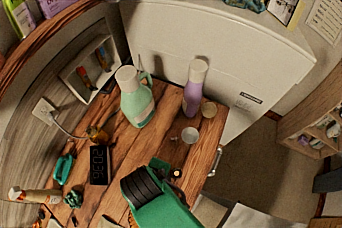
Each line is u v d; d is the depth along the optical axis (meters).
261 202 1.022
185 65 0.551
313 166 1.125
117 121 0.546
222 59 0.443
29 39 0.125
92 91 0.516
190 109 0.498
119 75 0.338
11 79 0.098
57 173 0.350
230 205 0.454
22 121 0.248
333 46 0.458
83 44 0.415
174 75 0.637
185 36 0.434
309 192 0.941
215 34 0.377
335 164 0.836
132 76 0.336
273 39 0.289
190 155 0.482
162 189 0.158
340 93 0.478
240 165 1.262
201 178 0.438
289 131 1.145
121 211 0.365
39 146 0.334
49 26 0.135
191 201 0.396
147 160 0.470
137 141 0.506
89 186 0.400
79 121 0.542
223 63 0.455
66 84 0.399
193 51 0.474
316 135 0.882
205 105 0.523
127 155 0.476
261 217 0.363
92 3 0.192
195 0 0.343
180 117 0.561
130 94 0.379
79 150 0.471
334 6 0.242
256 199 1.049
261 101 0.501
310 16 0.464
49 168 0.392
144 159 0.472
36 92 0.289
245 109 0.592
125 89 0.356
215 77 0.529
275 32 0.273
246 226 0.352
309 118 0.858
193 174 0.446
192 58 0.504
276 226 0.320
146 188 0.150
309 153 1.132
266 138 1.404
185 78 0.619
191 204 0.390
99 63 0.536
